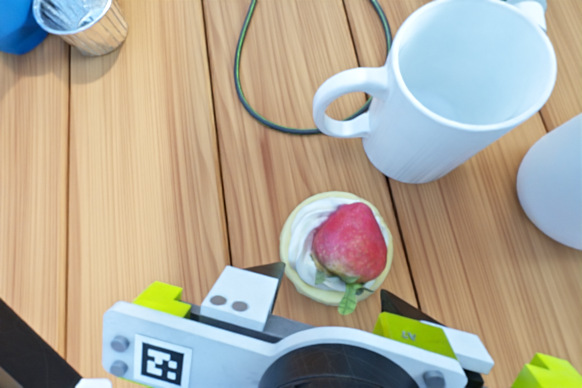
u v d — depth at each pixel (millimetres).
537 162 203
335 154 253
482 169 242
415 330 102
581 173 168
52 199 259
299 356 90
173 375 104
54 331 234
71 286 241
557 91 253
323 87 185
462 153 180
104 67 287
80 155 267
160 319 101
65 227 256
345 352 88
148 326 100
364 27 279
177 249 243
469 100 225
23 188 264
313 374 82
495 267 225
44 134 275
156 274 239
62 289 243
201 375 103
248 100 269
